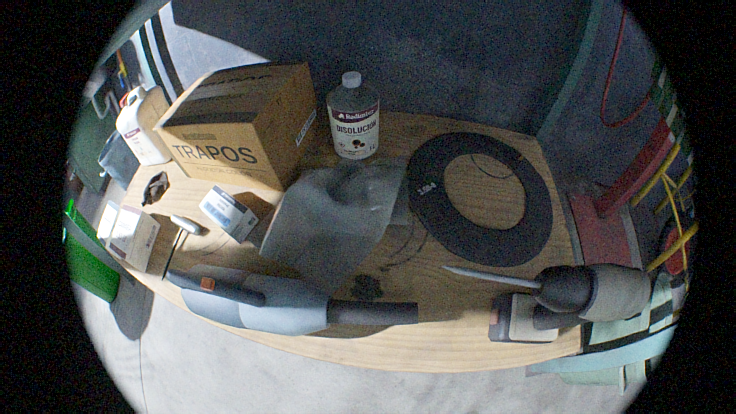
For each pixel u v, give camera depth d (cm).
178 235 36.4
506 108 59.0
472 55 47.6
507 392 38.3
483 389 39.6
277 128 35.8
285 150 40.4
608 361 17.5
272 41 48.1
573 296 13.0
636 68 25.0
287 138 40.1
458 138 52.4
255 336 29.8
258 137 31.3
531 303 27.1
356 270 36.5
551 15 30.3
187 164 40.5
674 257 33.7
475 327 31.6
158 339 38.3
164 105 41.5
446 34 44.2
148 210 40.6
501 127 65.3
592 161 66.0
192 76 54.5
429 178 45.6
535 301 27.2
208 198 37.6
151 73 41.6
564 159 69.7
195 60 49.1
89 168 45.7
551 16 30.6
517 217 42.2
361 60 53.6
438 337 31.0
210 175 42.9
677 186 39.7
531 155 52.0
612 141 54.3
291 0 38.0
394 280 35.8
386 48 49.8
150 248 34.8
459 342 30.5
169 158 48.6
